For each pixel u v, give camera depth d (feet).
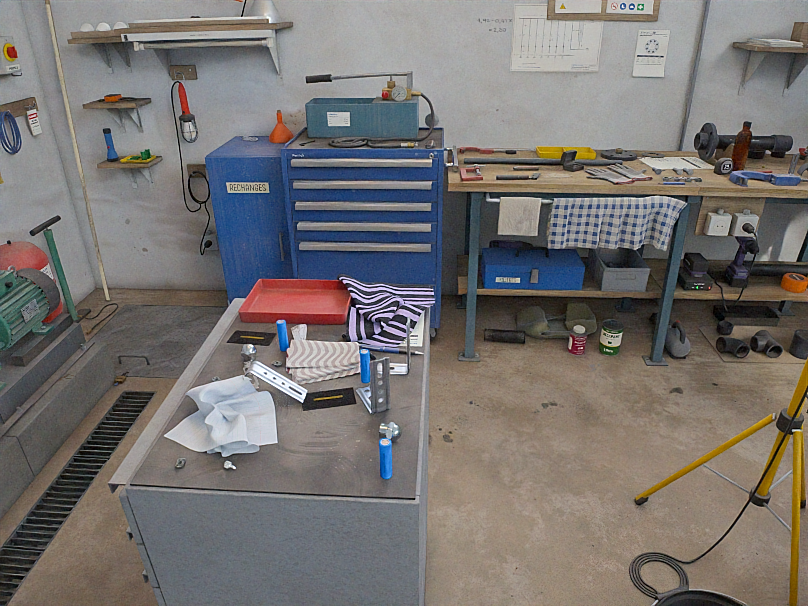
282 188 8.599
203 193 10.231
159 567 3.044
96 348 8.064
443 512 6.269
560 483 6.624
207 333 9.697
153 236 10.688
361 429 3.136
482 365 8.790
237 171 8.513
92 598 5.320
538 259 8.654
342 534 2.820
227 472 2.850
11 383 6.753
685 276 8.615
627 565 5.624
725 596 4.418
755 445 7.117
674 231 8.012
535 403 7.951
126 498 2.815
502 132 9.424
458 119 9.369
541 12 8.540
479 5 8.551
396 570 2.927
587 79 8.951
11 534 5.975
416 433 3.103
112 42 8.688
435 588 5.440
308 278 8.707
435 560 5.721
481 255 9.798
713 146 8.107
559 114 9.232
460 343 9.355
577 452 7.077
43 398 7.030
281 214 8.796
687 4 8.350
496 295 10.845
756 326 9.738
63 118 9.720
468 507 6.327
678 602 4.479
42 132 9.554
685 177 7.603
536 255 8.789
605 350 8.955
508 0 8.494
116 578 5.521
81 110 9.639
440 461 6.971
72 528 6.056
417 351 3.825
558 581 5.485
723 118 9.085
